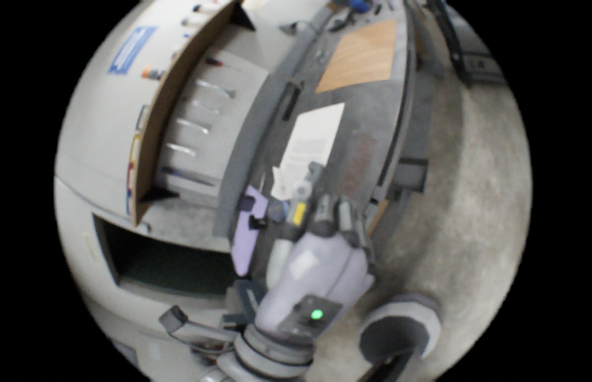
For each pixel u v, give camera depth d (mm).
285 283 80
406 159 730
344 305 78
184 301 922
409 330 335
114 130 324
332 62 405
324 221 93
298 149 434
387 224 753
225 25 411
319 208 113
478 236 320
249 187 710
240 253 612
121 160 406
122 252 1056
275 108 742
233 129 686
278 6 457
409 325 355
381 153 217
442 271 470
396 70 198
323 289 75
